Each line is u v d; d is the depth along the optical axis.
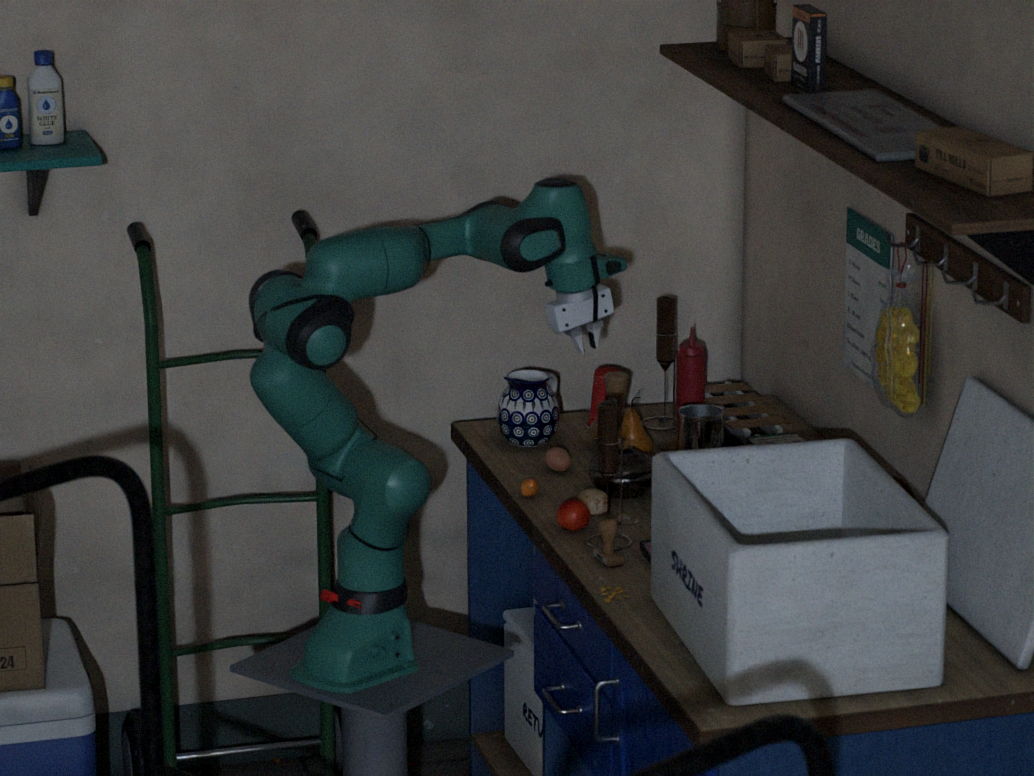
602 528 5.063
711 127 5.977
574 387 6.062
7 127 5.490
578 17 5.839
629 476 5.357
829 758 3.282
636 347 6.072
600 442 5.119
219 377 5.862
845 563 4.486
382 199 5.843
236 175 5.753
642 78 5.910
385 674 5.029
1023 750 4.591
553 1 5.817
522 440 5.641
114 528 5.895
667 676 4.629
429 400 5.989
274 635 6.049
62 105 5.626
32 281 5.709
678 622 4.766
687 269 6.052
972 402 4.937
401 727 5.129
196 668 6.026
